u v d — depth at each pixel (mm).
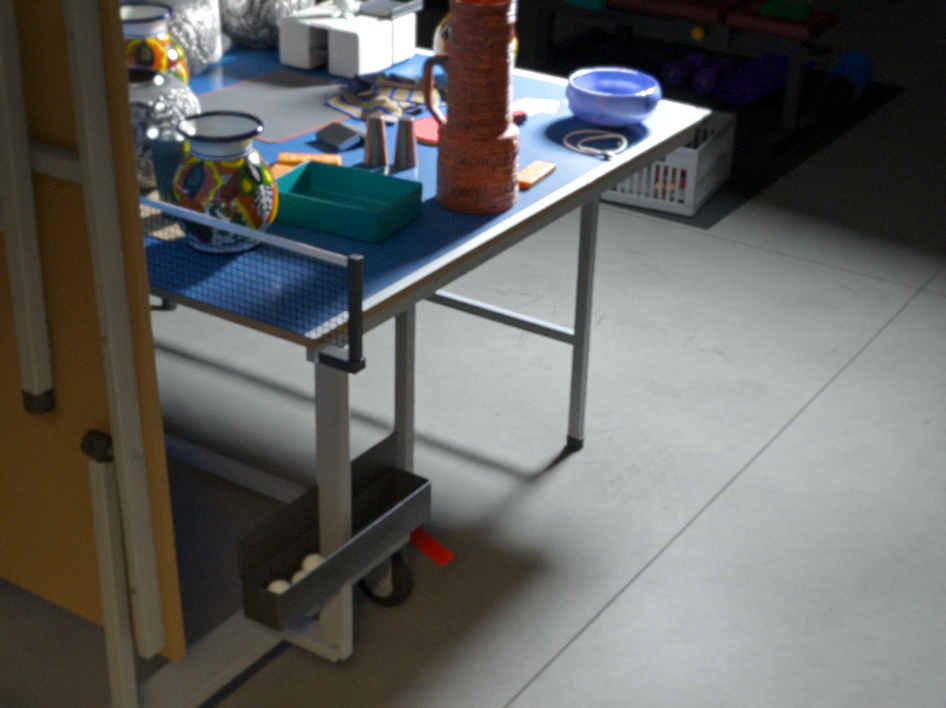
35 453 2302
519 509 3392
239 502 3387
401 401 2810
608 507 3409
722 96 5923
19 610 3023
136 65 3200
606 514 3384
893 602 3122
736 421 3761
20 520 2396
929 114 5894
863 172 5312
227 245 2640
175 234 2463
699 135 5185
